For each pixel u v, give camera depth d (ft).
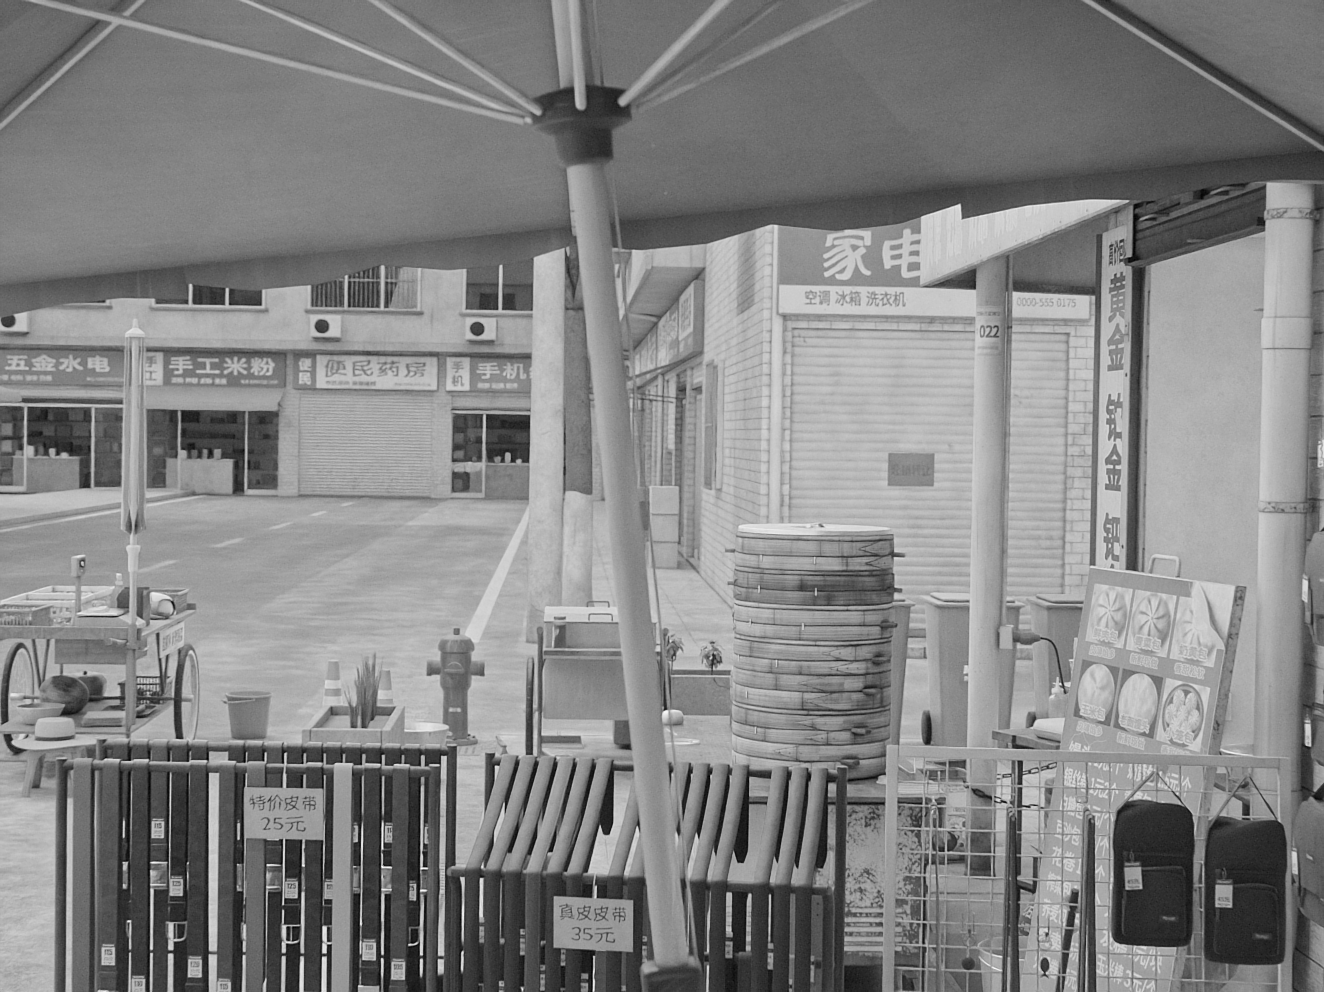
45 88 11.176
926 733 40.708
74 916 15.032
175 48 10.961
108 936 15.007
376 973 14.973
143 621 35.857
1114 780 17.720
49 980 22.509
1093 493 22.880
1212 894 14.714
